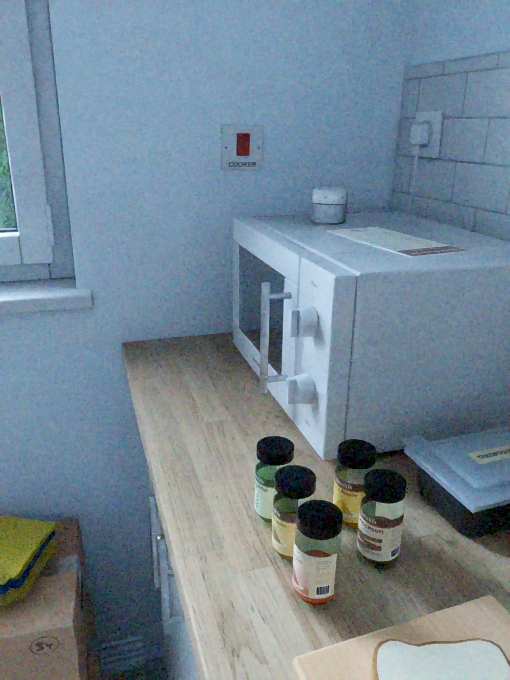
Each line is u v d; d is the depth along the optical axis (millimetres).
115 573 1397
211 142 1121
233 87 1099
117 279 1157
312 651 485
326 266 718
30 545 1066
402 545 631
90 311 1162
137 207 1121
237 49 1078
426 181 1148
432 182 1129
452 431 809
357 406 744
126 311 1184
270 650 503
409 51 1177
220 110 1106
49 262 1177
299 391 757
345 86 1162
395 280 697
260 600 556
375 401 750
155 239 1152
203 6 1036
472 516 623
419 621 513
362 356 720
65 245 1195
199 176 1136
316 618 537
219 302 1239
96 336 1183
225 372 1064
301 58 1118
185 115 1090
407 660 460
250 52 1086
